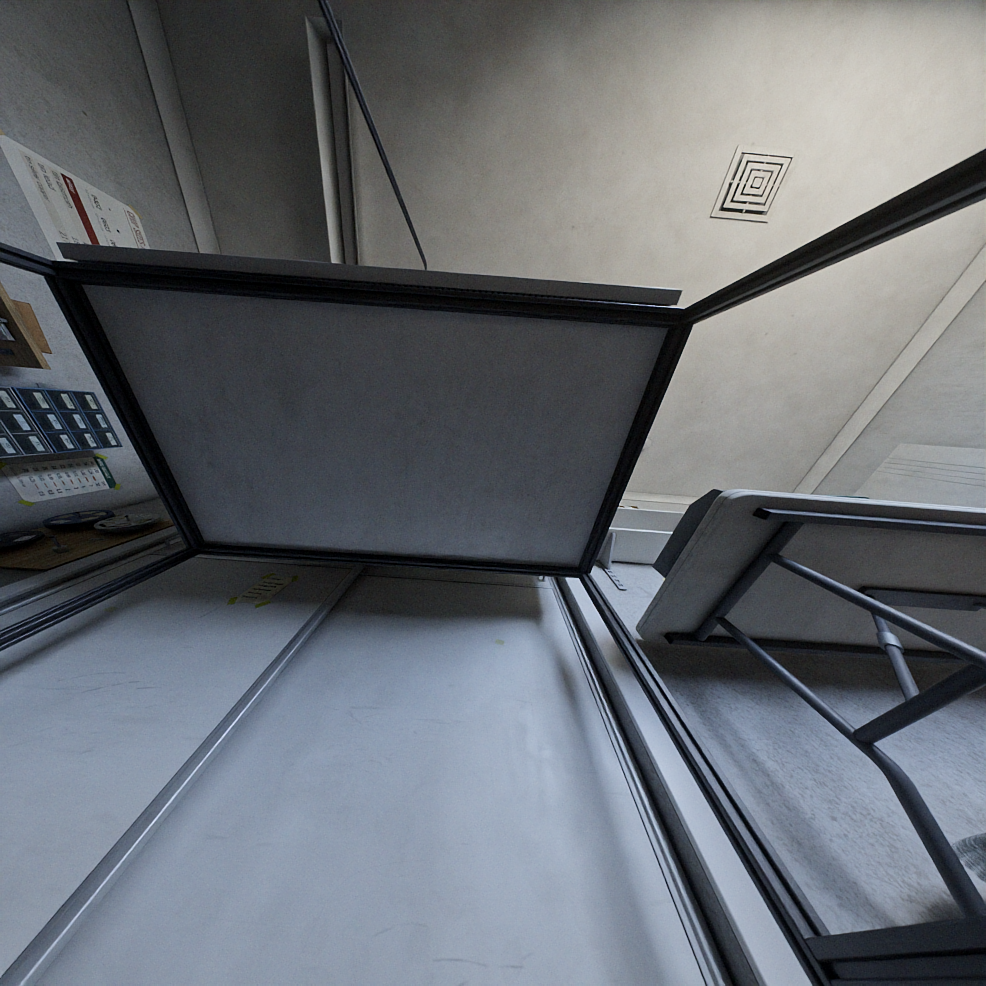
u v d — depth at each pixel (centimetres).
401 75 131.8
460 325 56.3
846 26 122.4
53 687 57.3
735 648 73.2
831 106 133.4
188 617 77.8
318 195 152.5
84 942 33.0
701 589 66.5
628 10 121.7
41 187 104.1
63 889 34.7
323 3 19.3
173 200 145.1
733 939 34.3
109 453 133.2
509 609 96.0
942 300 168.3
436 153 143.8
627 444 66.4
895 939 20.5
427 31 125.5
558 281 51.2
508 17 123.2
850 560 61.2
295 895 37.3
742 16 121.8
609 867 41.8
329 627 82.0
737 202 150.0
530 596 103.9
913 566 61.6
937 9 119.8
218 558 106.2
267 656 68.0
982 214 150.2
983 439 152.4
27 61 97.8
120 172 124.4
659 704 46.4
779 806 46.7
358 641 78.0
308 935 34.6
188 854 39.9
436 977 32.6
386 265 166.6
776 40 124.6
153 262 51.2
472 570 85.0
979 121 134.6
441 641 80.3
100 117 116.3
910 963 20.1
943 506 56.0
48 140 104.3
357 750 53.4
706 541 59.7
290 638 73.7
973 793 50.7
